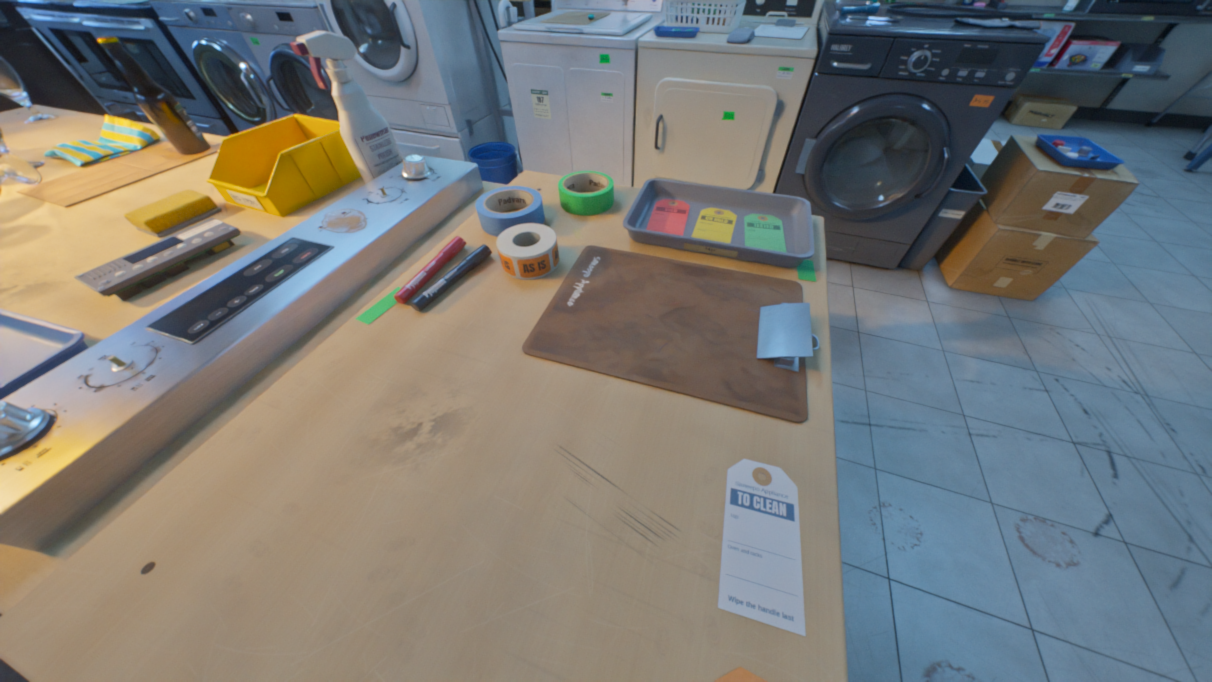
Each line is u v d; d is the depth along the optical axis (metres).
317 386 0.408
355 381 0.412
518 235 0.541
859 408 1.408
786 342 0.422
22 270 0.620
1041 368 1.528
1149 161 2.851
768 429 0.368
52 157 0.938
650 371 0.414
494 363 0.427
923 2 3.300
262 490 0.332
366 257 0.580
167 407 0.396
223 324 0.460
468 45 2.180
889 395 1.446
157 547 0.302
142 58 2.971
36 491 0.326
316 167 0.760
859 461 1.268
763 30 1.709
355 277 0.570
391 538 0.305
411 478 0.338
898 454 1.284
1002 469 1.246
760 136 1.708
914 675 0.905
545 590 0.280
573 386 0.405
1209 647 0.936
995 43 1.286
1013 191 1.582
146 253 0.597
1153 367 1.527
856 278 1.930
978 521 1.137
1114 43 2.879
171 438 0.405
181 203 0.702
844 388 1.470
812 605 0.272
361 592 0.280
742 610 0.270
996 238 1.655
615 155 2.019
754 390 0.396
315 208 0.753
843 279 1.926
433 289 0.493
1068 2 2.839
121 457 0.371
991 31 1.307
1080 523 1.131
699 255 0.566
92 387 0.397
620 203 0.676
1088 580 1.033
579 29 1.676
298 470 0.344
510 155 2.308
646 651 0.256
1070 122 3.428
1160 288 1.857
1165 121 3.325
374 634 0.263
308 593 0.280
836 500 0.322
